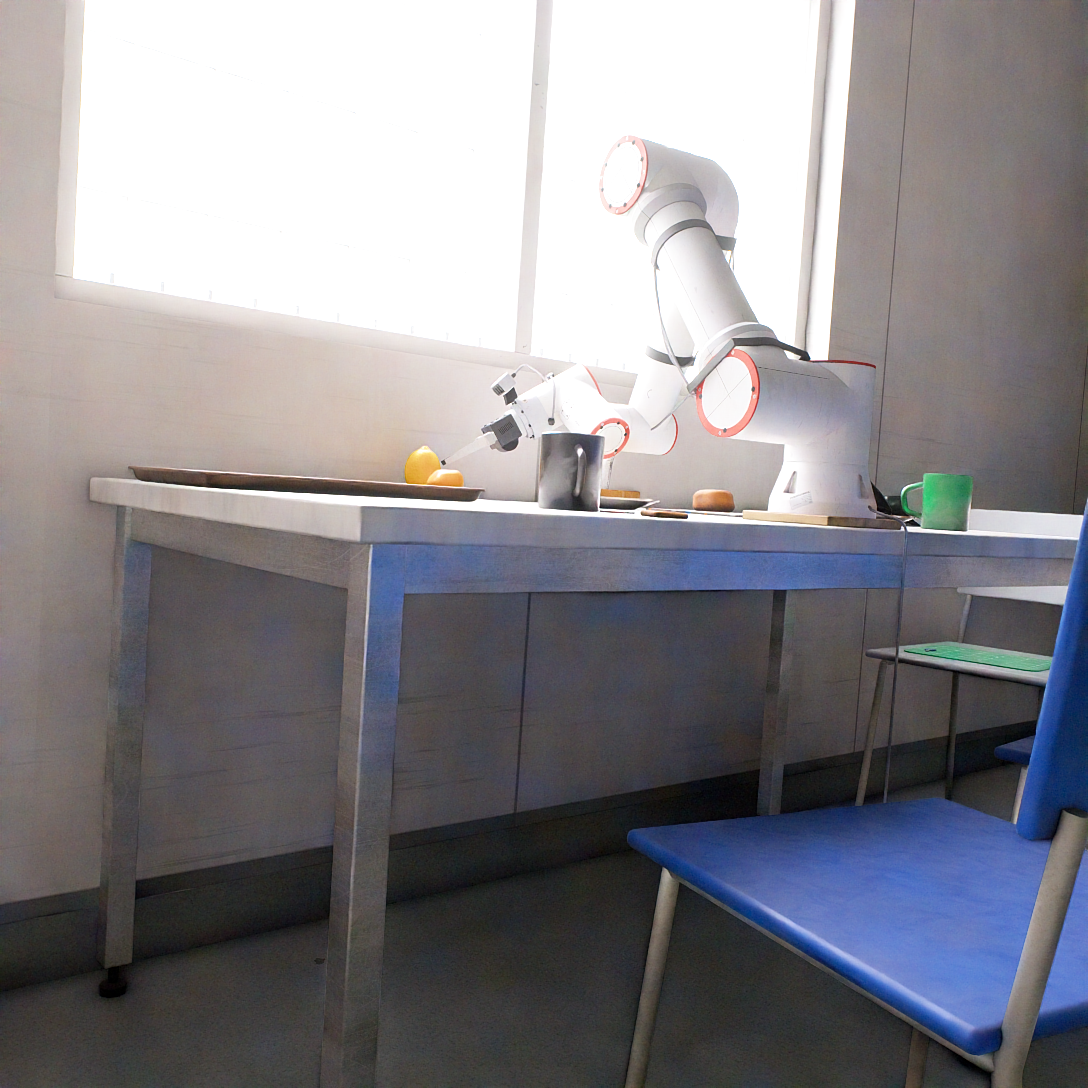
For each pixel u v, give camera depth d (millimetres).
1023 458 3316
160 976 1620
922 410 2938
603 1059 1465
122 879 1541
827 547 1368
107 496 1471
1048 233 3304
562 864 2218
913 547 1494
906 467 2910
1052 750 628
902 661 2389
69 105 1572
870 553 1430
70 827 1586
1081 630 616
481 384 1994
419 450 1815
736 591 2502
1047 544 1745
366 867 1002
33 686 1538
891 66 2724
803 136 2665
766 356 1396
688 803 2452
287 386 1749
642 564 1213
